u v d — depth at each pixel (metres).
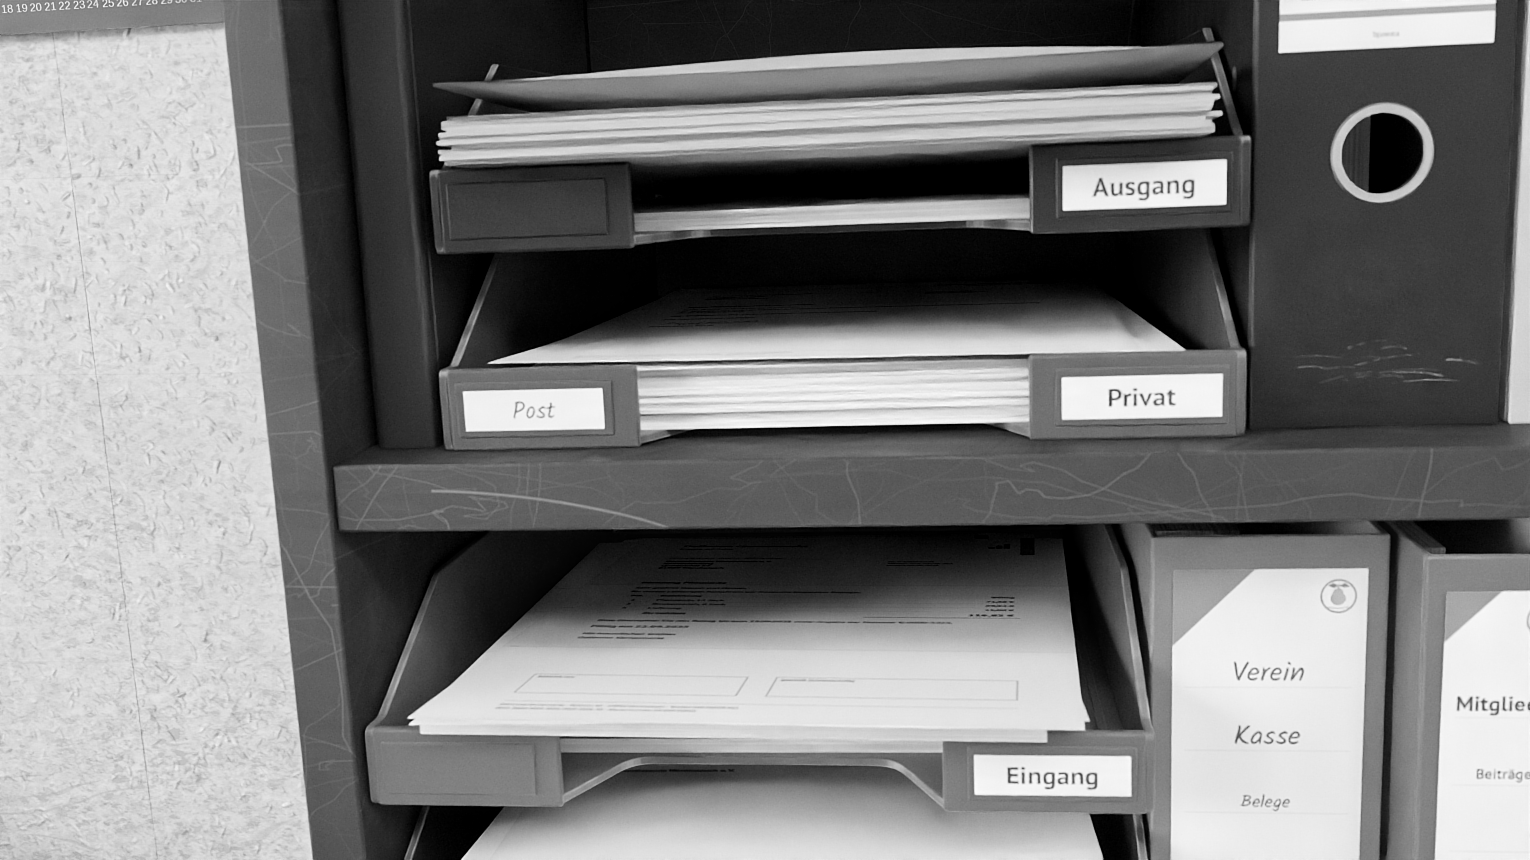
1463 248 0.450
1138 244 0.695
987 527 0.804
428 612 0.543
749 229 0.500
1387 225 0.451
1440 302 0.453
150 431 0.910
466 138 0.453
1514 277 0.452
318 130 0.469
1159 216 0.451
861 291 0.719
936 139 0.435
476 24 0.543
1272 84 0.447
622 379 0.476
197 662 0.935
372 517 0.473
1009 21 0.790
